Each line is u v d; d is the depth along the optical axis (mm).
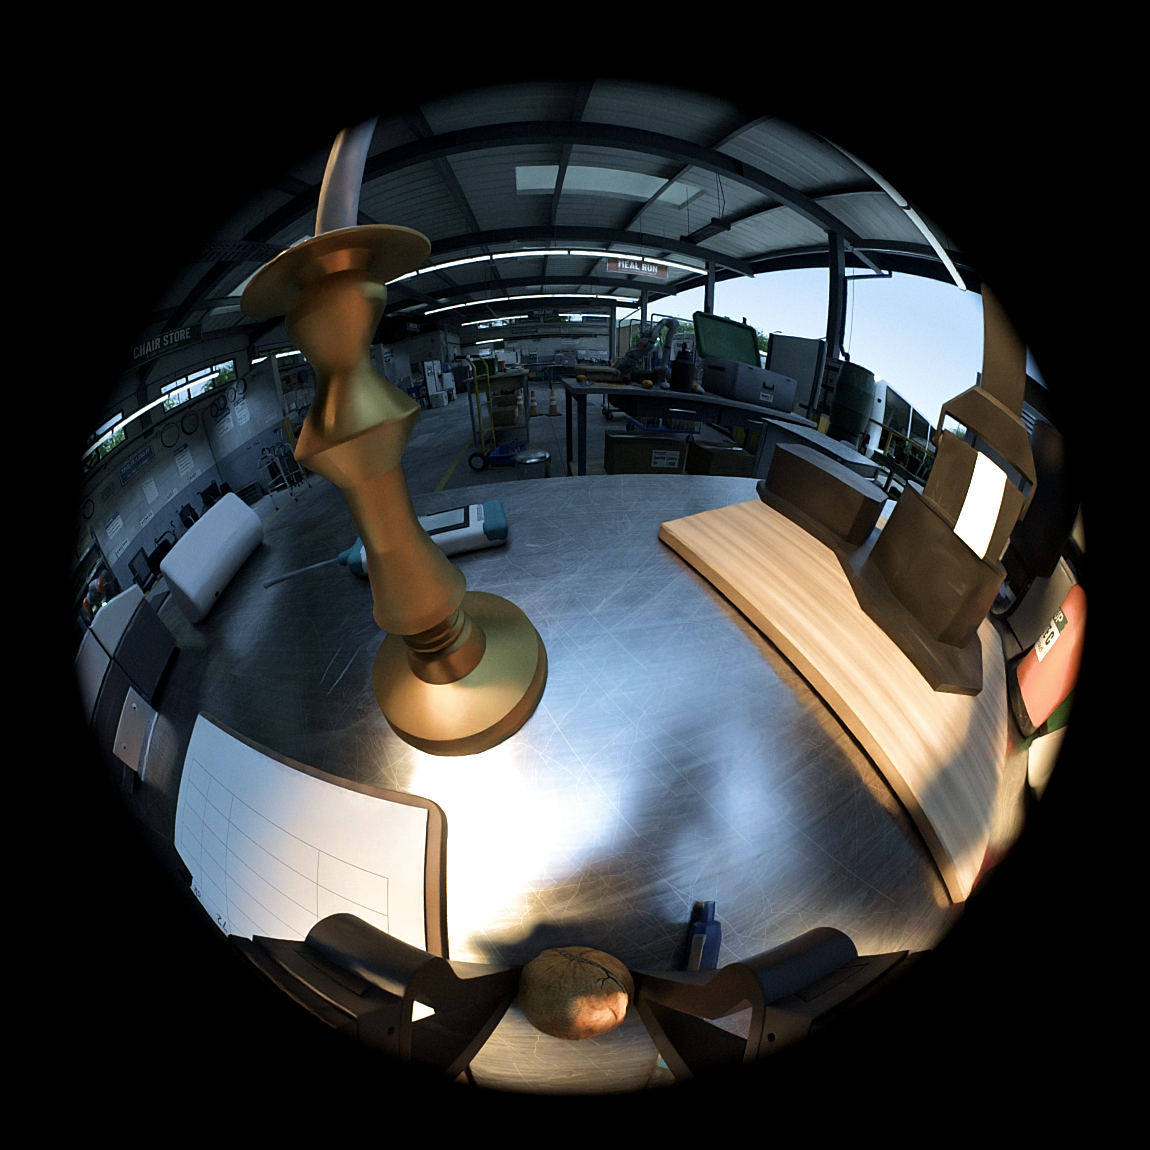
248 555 211
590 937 50
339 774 86
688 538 190
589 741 109
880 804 61
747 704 116
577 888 66
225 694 95
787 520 216
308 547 220
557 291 8059
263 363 1897
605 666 135
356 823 69
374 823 71
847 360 1647
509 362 7048
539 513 239
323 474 52
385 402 50
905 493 124
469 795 90
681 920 52
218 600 161
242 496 3137
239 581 184
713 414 1481
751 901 52
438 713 101
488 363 2683
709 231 1402
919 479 1261
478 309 8714
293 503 2726
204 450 2052
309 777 77
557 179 1191
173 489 1445
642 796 91
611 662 137
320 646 137
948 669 81
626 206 1960
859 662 110
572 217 2432
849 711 95
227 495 176
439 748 99
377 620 87
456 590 96
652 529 221
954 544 78
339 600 166
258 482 3200
